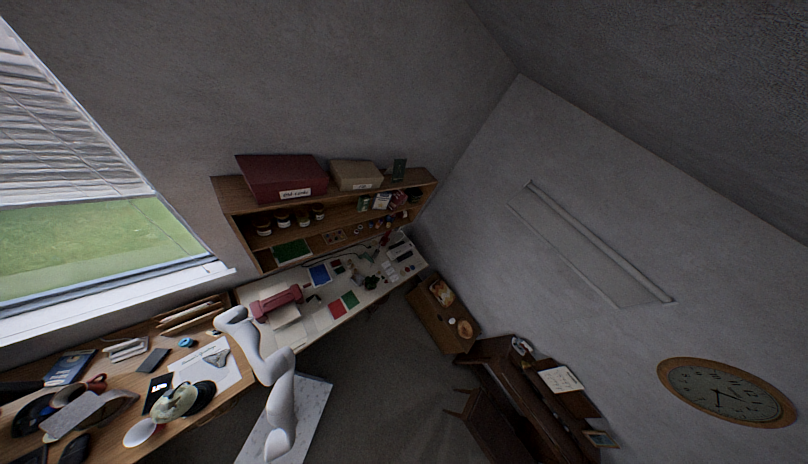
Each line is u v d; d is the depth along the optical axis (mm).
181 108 457
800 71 204
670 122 503
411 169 1264
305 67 537
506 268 1679
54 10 297
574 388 1503
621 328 1213
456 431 1772
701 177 768
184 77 423
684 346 1036
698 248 902
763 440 939
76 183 472
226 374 921
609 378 1354
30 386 629
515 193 1427
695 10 215
